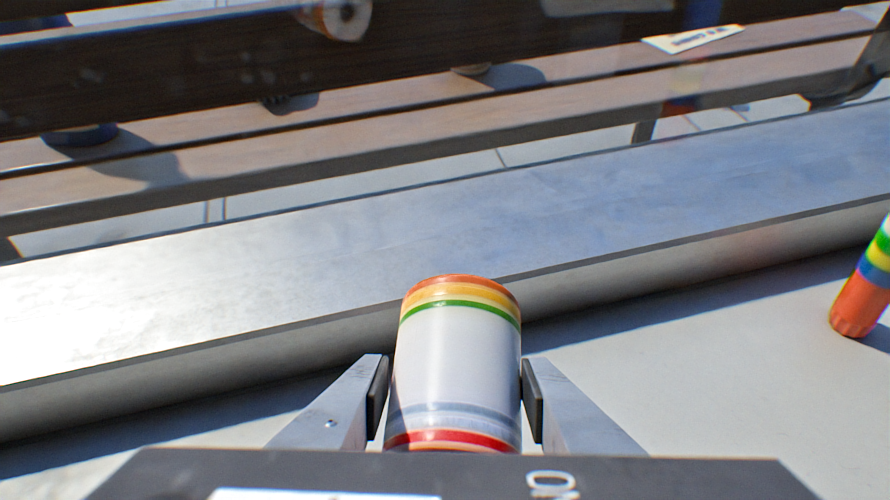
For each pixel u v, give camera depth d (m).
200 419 0.326
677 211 0.373
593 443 0.119
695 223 0.364
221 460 0.073
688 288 0.385
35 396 0.303
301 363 0.338
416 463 0.072
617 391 0.329
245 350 0.320
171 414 0.329
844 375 0.330
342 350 0.340
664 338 0.354
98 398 0.315
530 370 0.169
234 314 0.324
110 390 0.314
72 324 0.324
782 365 0.337
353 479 0.068
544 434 0.146
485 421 0.157
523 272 0.339
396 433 0.160
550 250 0.352
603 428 0.126
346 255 0.355
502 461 0.073
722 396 0.324
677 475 0.069
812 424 0.309
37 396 0.303
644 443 0.305
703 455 0.299
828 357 0.339
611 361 0.344
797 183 0.389
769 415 0.314
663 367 0.339
